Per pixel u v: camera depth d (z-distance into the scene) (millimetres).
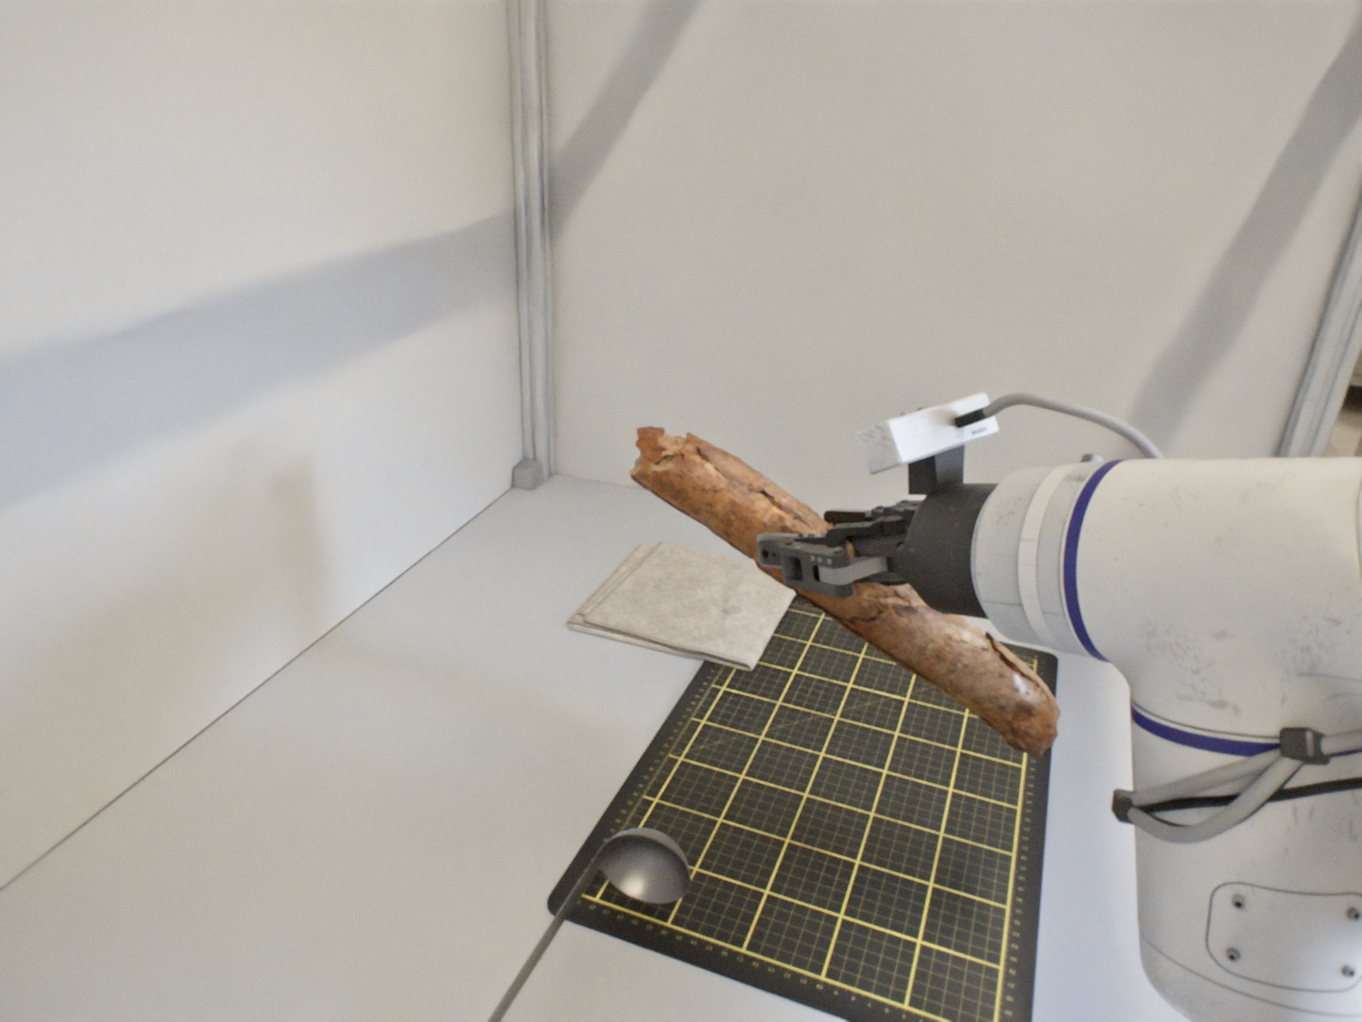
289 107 736
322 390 830
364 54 805
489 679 843
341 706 801
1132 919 637
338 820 687
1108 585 431
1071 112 895
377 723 784
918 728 802
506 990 571
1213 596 395
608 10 993
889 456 517
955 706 831
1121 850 692
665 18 978
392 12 828
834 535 581
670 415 1156
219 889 628
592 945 601
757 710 815
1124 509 432
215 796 703
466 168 978
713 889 641
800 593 645
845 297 1032
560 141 1065
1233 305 915
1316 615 367
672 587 981
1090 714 834
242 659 796
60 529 615
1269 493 391
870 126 956
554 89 1044
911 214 976
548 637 905
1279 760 382
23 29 538
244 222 714
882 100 943
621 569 1018
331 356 833
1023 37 884
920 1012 566
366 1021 549
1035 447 1030
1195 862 417
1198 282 917
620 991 573
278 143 732
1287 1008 404
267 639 820
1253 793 382
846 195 990
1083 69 878
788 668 871
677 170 1036
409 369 946
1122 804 437
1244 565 386
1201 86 855
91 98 583
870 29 922
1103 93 881
